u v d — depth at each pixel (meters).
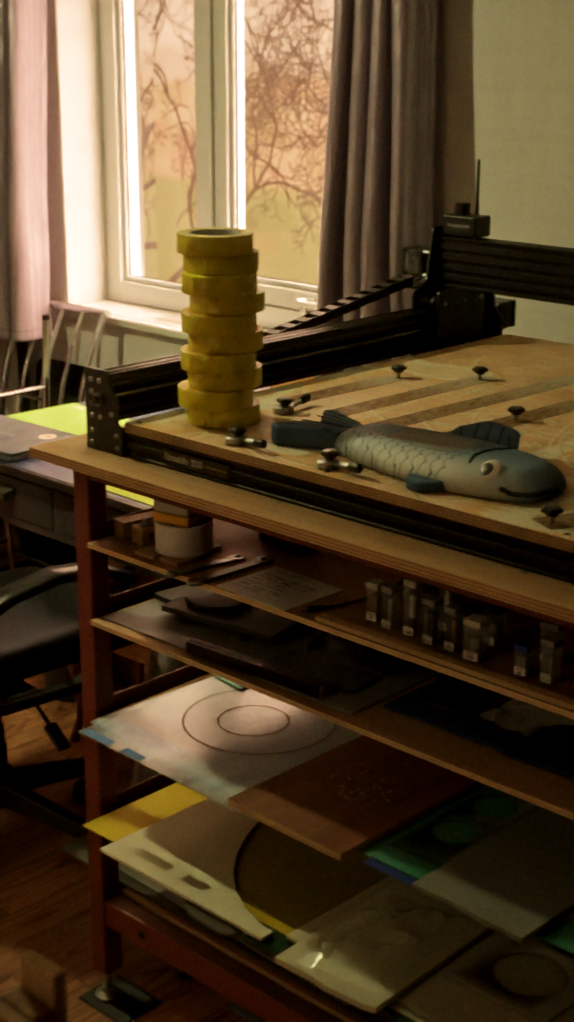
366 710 2.262
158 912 2.728
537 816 2.289
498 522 1.996
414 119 3.427
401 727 2.208
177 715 2.662
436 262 3.117
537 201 3.391
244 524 2.302
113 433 2.500
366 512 2.157
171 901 2.746
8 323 4.472
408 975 2.223
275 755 2.518
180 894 2.454
